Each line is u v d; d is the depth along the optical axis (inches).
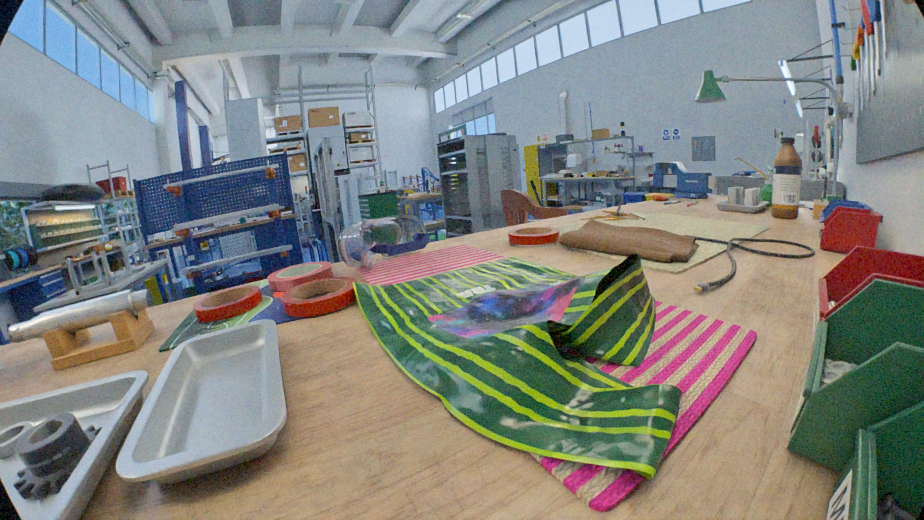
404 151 605.76
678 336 8.99
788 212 26.00
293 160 404.79
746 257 15.90
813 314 8.46
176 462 4.26
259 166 118.28
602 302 8.64
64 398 5.65
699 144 227.52
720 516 3.52
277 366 8.03
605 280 12.40
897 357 2.46
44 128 99.55
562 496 4.74
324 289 17.19
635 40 245.68
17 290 74.50
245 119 208.29
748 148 192.92
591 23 281.87
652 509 4.07
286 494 4.90
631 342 8.54
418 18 407.53
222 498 4.54
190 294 111.48
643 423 5.36
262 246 124.25
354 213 262.80
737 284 12.39
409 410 7.57
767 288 11.38
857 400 3.01
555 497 4.75
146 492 4.19
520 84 392.82
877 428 2.49
